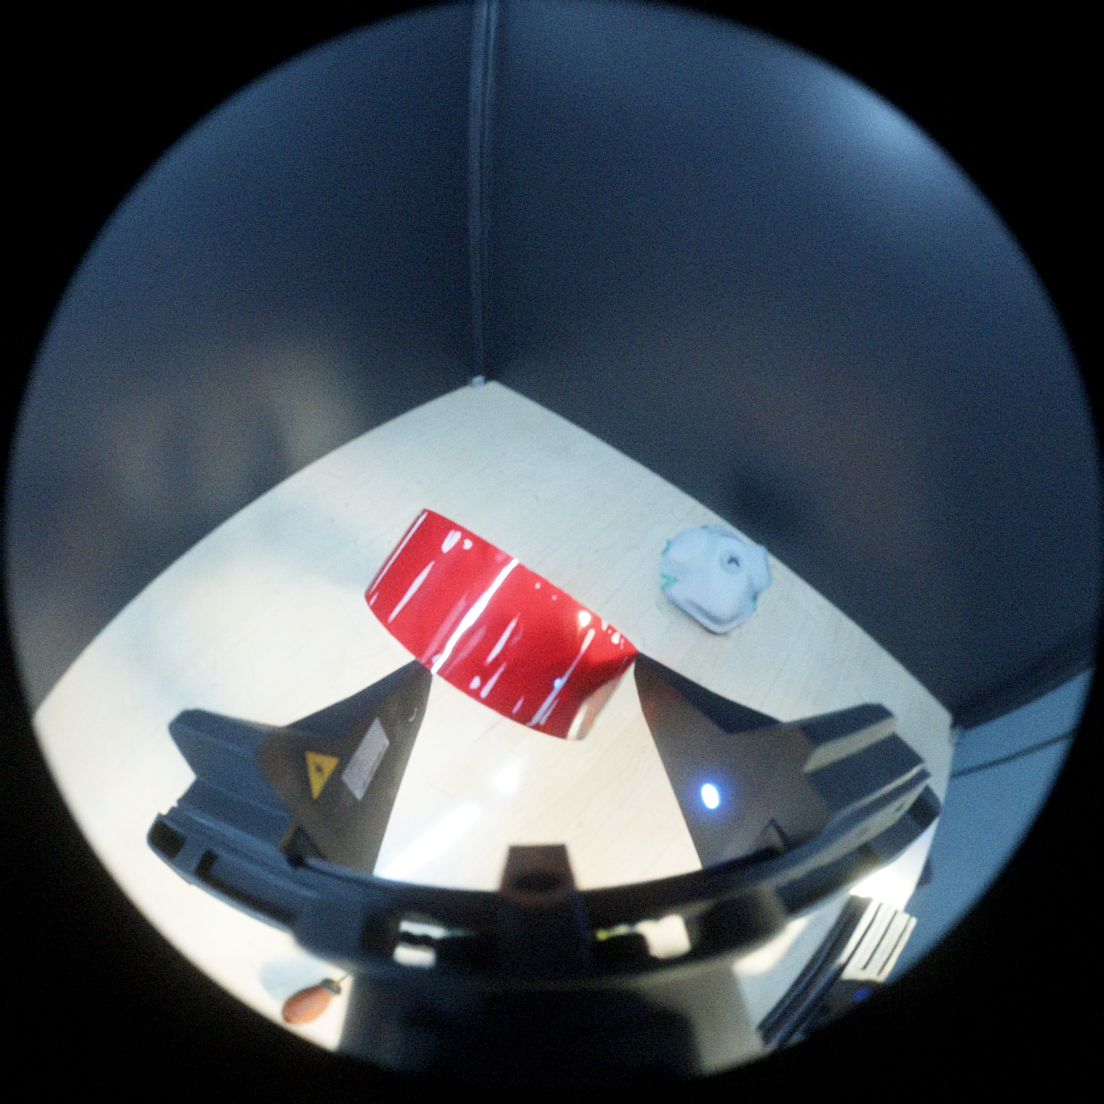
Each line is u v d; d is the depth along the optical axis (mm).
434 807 196
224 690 217
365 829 62
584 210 256
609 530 359
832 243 143
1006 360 86
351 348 346
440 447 426
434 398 494
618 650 105
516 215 306
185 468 254
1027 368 73
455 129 216
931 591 213
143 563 244
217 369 232
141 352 150
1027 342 64
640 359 336
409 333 392
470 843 183
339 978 87
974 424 130
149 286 120
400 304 354
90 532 166
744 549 288
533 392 487
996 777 361
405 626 91
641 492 397
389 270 312
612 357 359
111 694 168
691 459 366
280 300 243
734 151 138
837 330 184
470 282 401
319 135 137
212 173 94
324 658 254
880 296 142
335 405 378
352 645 265
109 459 165
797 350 219
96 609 191
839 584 299
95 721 140
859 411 206
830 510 272
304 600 284
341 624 275
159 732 171
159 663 211
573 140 201
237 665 234
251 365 262
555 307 366
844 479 246
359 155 182
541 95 170
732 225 186
